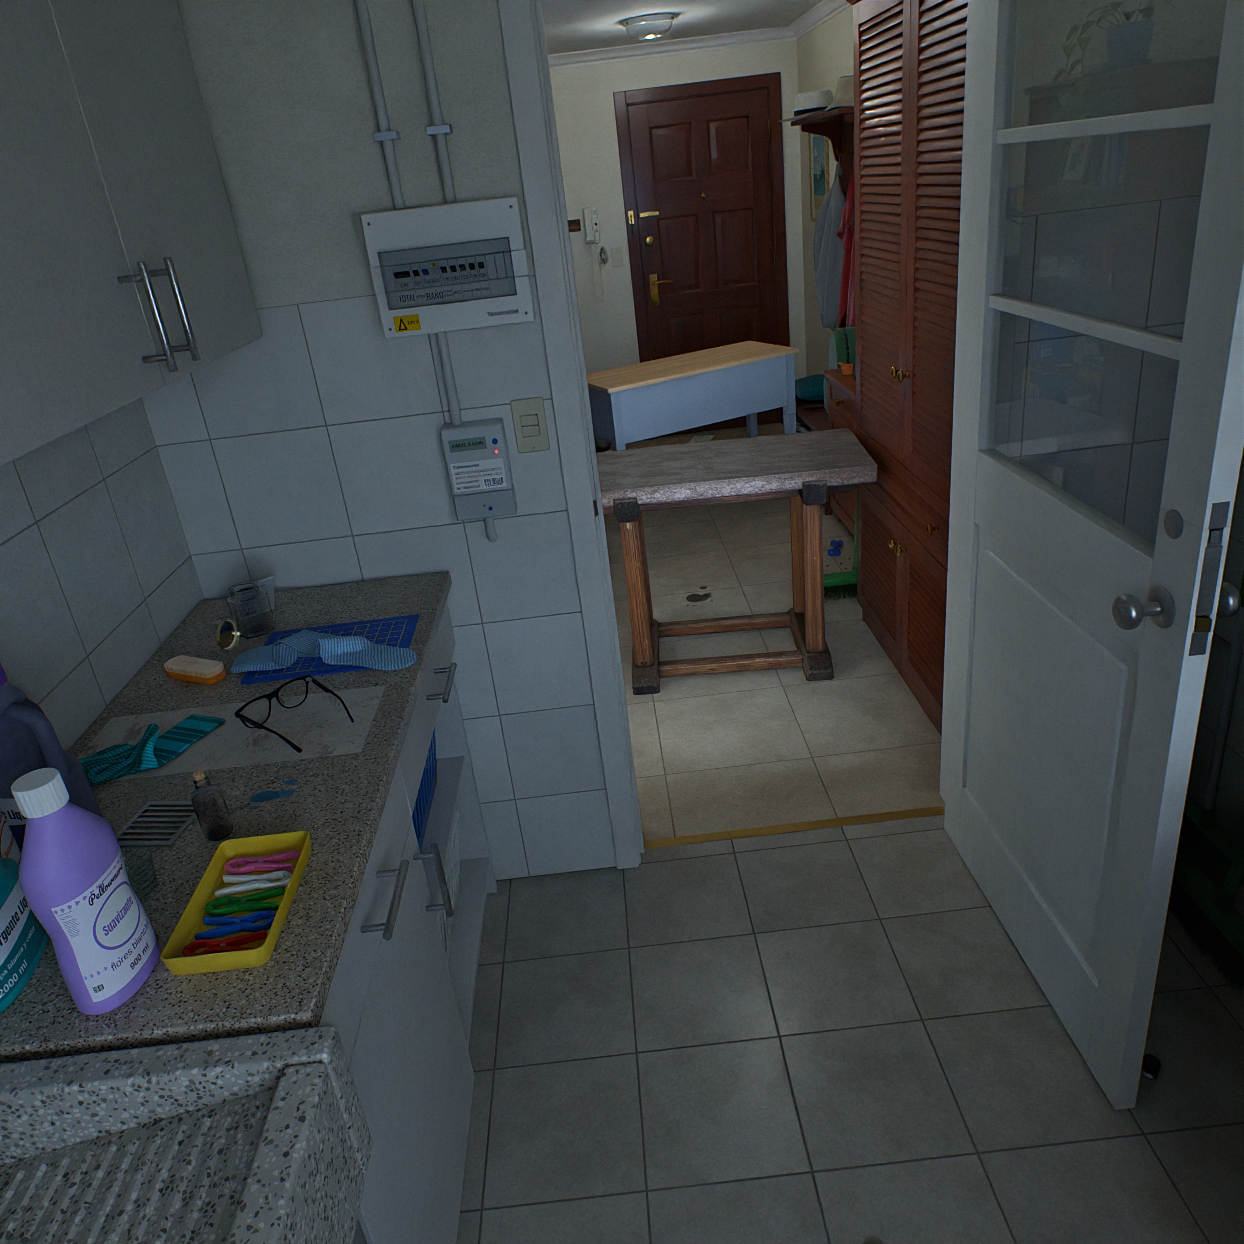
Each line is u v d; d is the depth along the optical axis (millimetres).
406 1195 1328
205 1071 953
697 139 5847
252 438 2037
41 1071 974
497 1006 2153
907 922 2247
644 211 6001
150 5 1547
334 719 1579
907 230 2629
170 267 1411
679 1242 1635
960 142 2215
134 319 1365
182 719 1639
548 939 2326
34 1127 972
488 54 1765
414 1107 1420
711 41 5610
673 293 6214
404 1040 1409
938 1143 1744
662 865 2528
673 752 3013
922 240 2546
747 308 6278
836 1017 2023
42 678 1546
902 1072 1886
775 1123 1816
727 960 2201
